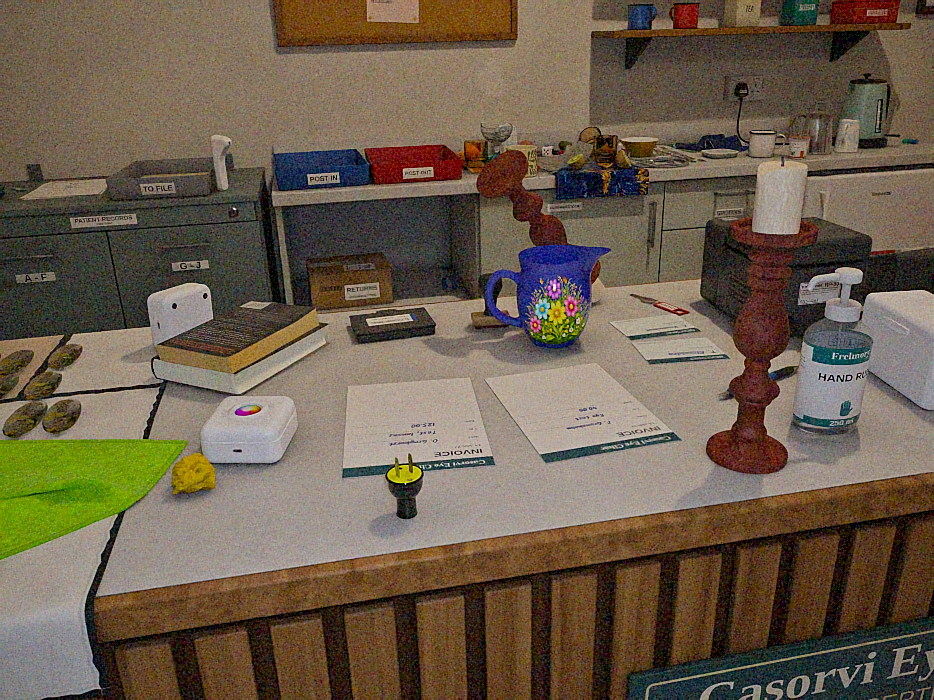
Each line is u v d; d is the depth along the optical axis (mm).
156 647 638
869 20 2714
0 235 2104
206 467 720
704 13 2777
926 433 798
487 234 2390
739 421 751
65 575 619
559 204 2402
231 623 657
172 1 2423
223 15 2466
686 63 2830
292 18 2497
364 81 2624
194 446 811
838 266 1012
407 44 2610
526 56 2704
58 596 594
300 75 2576
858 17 2703
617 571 712
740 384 733
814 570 761
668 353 1006
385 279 2491
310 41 2525
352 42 2552
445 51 2643
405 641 703
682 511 683
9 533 671
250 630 664
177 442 816
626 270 2532
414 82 2659
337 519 683
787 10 2712
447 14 2588
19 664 581
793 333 1036
